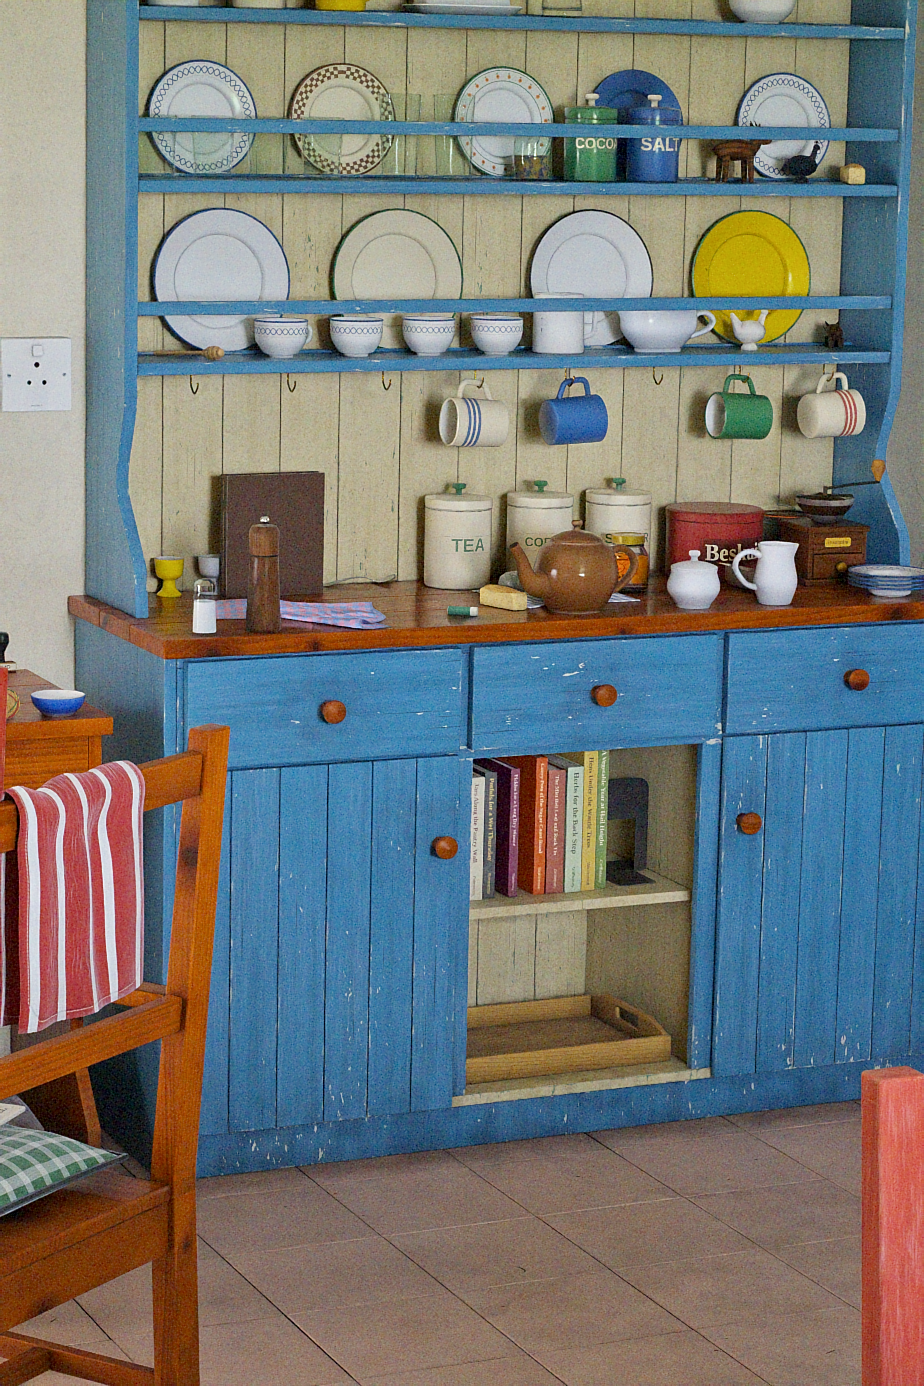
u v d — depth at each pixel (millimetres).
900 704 5820
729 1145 5687
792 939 5812
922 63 6063
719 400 5952
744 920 5766
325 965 5459
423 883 5504
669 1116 5801
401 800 5462
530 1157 5603
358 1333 4806
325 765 5397
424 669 5439
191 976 3977
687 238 6014
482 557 5821
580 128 5695
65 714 5247
